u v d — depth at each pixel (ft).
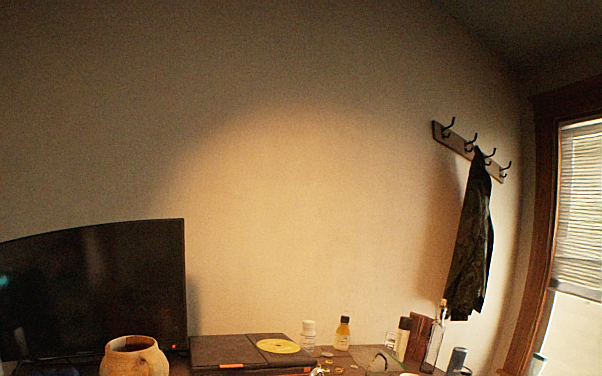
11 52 1.048
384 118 1.856
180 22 1.236
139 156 1.924
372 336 3.068
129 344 1.602
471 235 2.210
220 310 2.693
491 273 2.876
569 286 1.897
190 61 1.499
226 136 1.929
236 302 2.678
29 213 1.965
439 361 3.447
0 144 1.560
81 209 2.058
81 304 1.896
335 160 2.102
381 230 2.482
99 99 1.578
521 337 2.977
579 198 1.262
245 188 2.184
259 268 2.552
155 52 1.402
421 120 1.831
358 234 2.486
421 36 1.175
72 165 1.848
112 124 1.730
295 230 2.416
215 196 2.191
